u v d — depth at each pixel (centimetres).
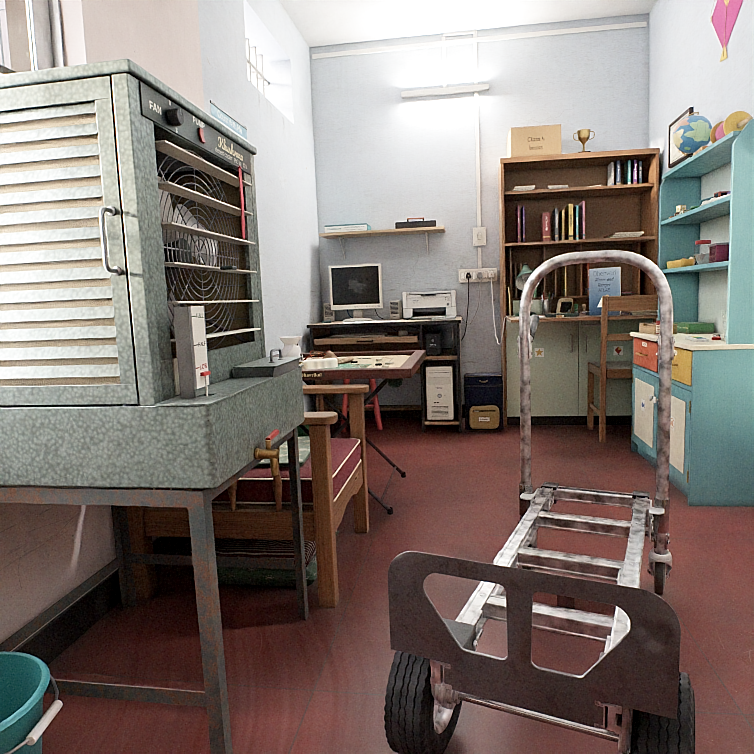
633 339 313.7
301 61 392.2
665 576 166.3
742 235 220.7
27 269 102.5
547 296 409.1
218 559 167.5
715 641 145.0
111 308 100.7
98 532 169.2
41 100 97.1
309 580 181.0
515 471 294.4
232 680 138.0
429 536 218.2
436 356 377.0
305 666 142.5
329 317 423.2
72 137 98.0
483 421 379.4
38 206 100.6
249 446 117.8
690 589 171.1
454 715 116.1
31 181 99.2
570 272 404.7
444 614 163.7
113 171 96.8
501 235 381.9
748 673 132.1
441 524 229.4
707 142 277.6
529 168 395.4
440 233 416.2
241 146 142.5
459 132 405.2
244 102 288.7
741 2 250.4
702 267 250.7
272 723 123.1
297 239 376.1
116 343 101.8
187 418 100.8
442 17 375.3
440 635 97.1
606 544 204.7
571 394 385.1
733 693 125.8
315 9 358.5
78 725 124.0
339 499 180.7
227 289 154.0
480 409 378.6
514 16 377.2
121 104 95.2
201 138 119.0
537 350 384.6
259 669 141.9
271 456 119.8
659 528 162.1
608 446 334.4
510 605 90.8
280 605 172.1
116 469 104.2
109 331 101.1
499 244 407.5
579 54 387.0
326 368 245.6
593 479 276.6
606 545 203.9
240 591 181.5
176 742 118.4
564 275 390.9
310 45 409.4
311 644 151.7
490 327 419.8
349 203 423.0
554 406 387.8
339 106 414.9
